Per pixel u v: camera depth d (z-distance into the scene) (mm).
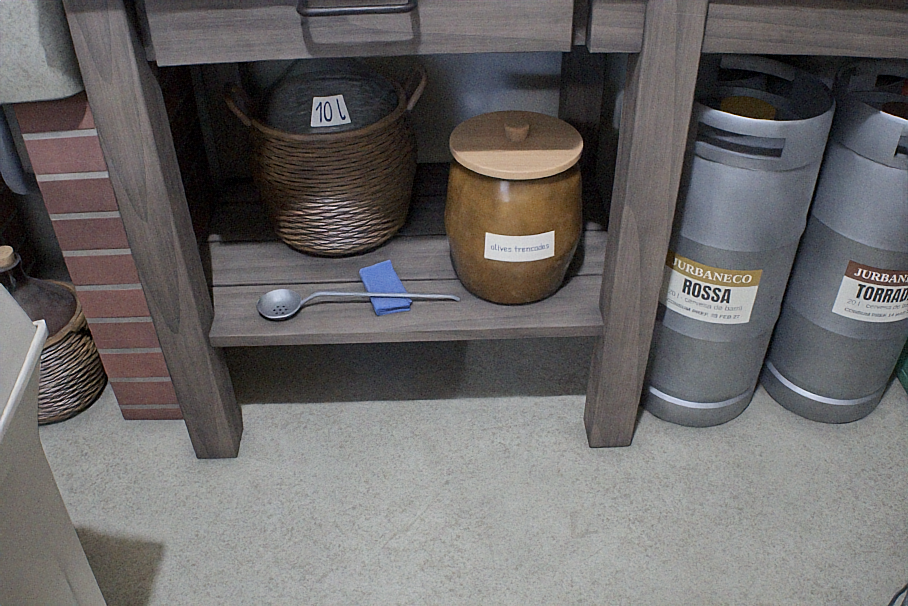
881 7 877
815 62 1232
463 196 1127
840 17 886
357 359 1506
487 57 1505
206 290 1176
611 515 1219
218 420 1262
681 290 1203
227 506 1245
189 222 1100
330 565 1160
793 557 1144
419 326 1188
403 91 1280
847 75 1172
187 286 1096
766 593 1100
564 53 1440
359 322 1198
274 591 1126
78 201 1110
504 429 1363
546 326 1184
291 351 1526
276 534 1203
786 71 1151
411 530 1207
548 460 1308
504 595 1117
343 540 1194
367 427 1373
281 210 1265
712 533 1185
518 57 1506
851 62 1201
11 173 1304
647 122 959
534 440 1343
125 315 1241
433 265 1305
